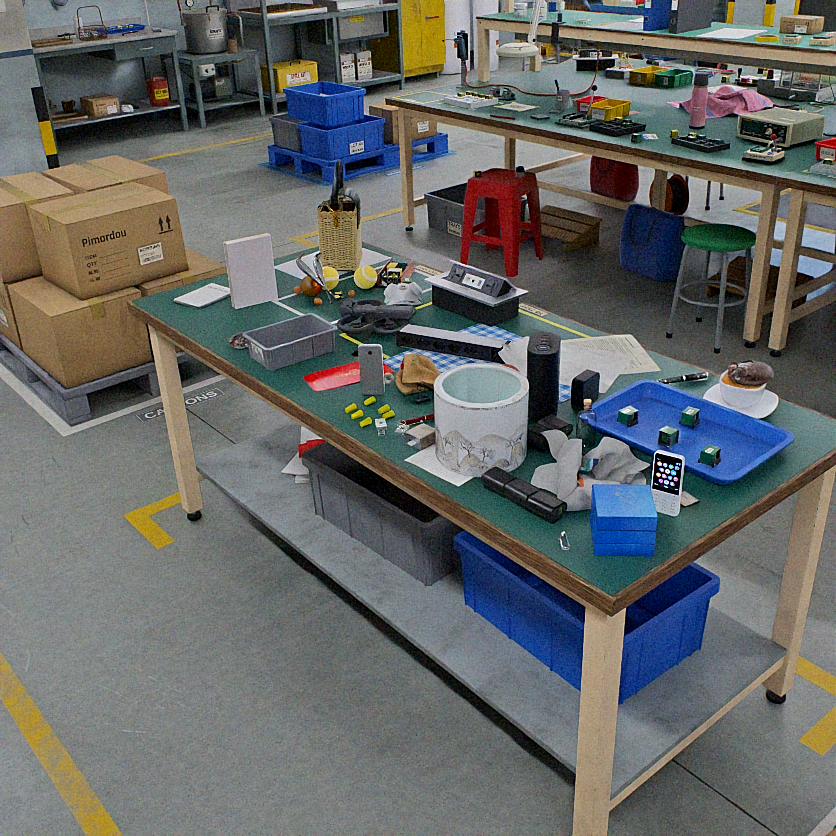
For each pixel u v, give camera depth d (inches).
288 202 246.08
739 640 89.07
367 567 100.83
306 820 82.51
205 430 143.21
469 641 90.39
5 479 133.28
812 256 181.45
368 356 84.90
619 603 61.53
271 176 269.16
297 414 85.95
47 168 176.60
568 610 93.23
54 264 146.90
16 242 150.64
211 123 334.48
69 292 146.49
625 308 177.24
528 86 213.43
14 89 168.27
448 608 94.62
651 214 185.76
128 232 144.81
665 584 89.75
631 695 83.51
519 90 208.77
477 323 100.02
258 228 228.07
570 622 80.60
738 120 162.31
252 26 355.52
